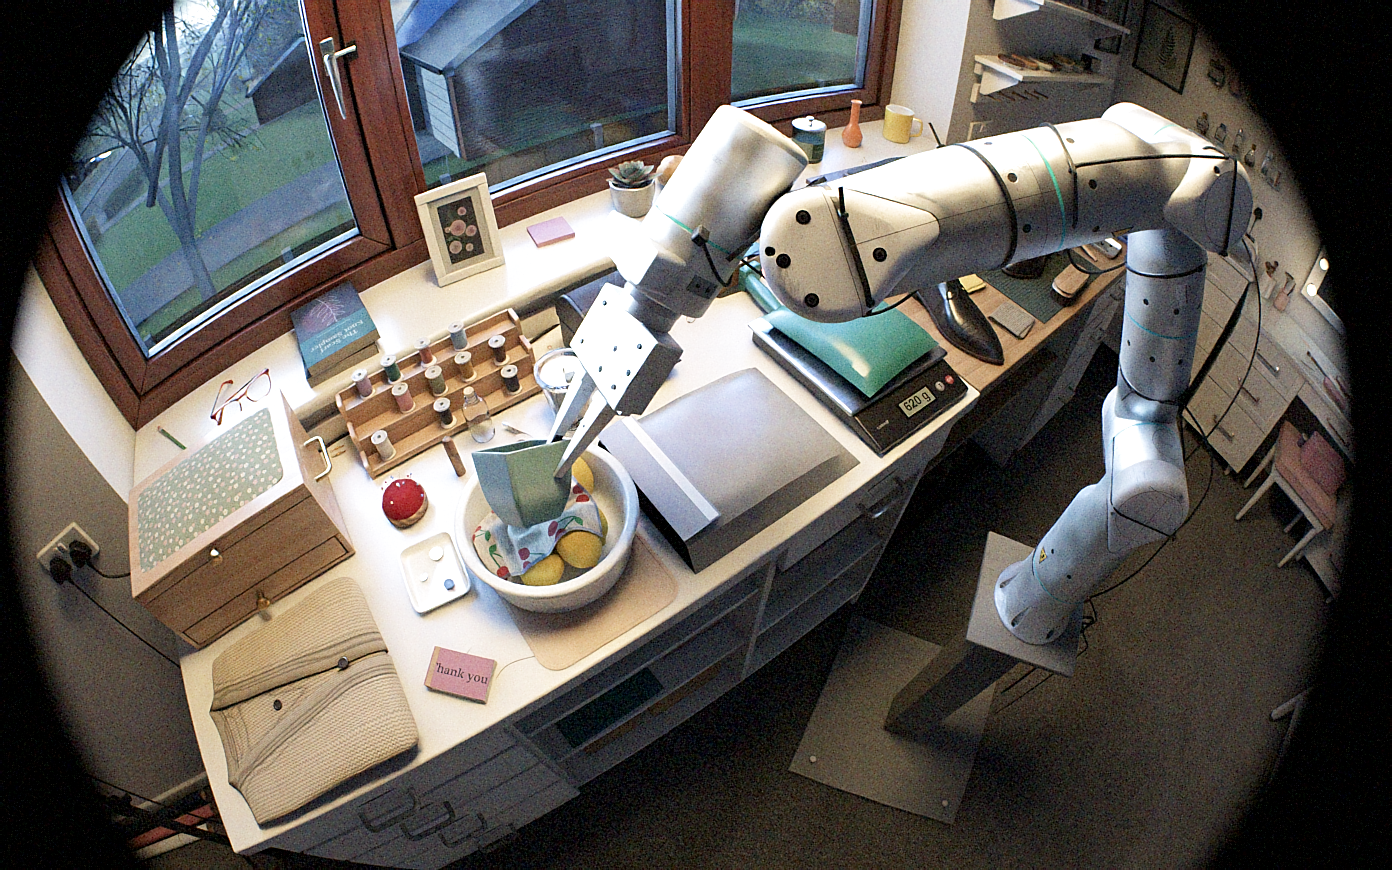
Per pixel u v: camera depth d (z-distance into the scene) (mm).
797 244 397
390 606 764
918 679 1331
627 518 757
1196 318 470
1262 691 1323
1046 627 832
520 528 757
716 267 537
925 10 1232
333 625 687
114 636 801
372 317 988
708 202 501
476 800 909
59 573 614
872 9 1270
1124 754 1325
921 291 1137
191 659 679
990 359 1047
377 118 829
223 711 630
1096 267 1306
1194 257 424
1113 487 607
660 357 570
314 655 659
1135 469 576
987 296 1188
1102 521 647
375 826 668
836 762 1421
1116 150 335
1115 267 512
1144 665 1500
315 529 732
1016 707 1481
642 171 1114
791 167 494
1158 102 1726
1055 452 2064
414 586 782
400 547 823
